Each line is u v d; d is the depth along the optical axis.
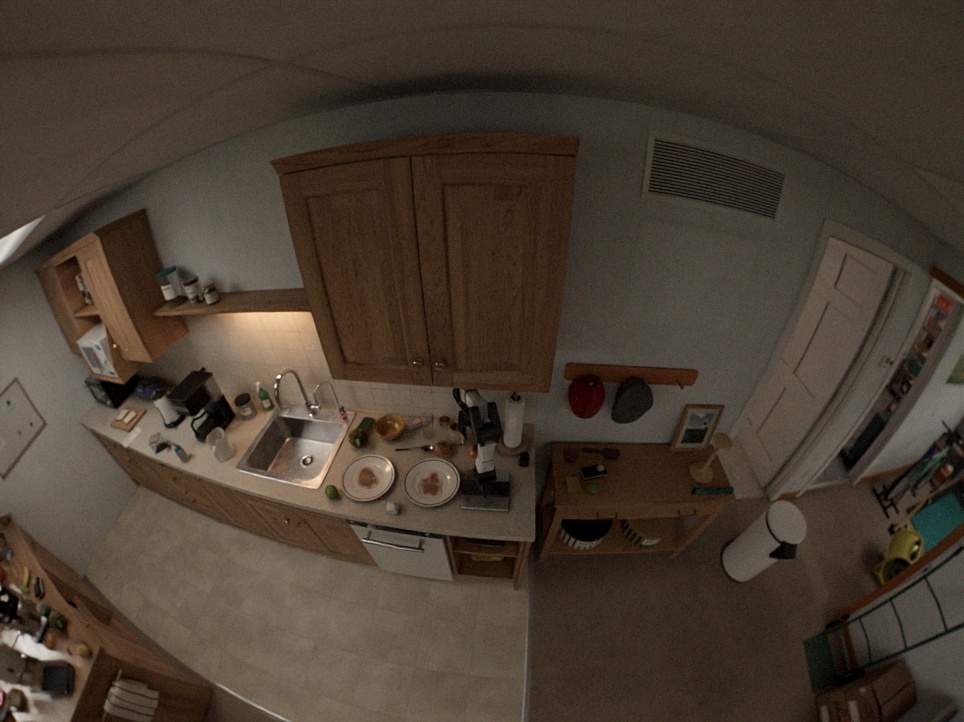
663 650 1.323
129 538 1.617
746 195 0.883
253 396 1.790
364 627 1.516
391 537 1.368
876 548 1.299
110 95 0.162
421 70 0.550
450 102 0.863
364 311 0.978
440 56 0.459
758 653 1.123
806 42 0.131
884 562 1.049
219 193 1.063
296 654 1.317
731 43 0.219
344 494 1.304
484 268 0.862
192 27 0.140
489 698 1.217
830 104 0.238
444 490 1.332
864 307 1.182
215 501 1.601
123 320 1.126
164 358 1.713
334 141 0.951
